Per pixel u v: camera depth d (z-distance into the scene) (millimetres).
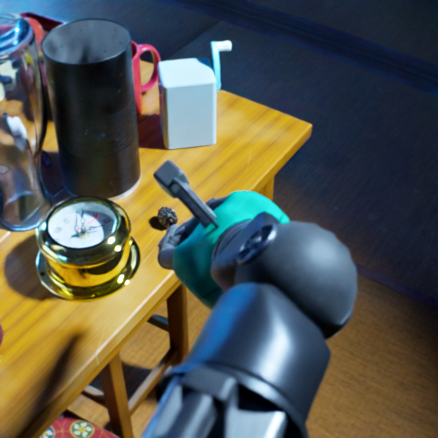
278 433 335
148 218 871
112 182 870
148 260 823
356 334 1625
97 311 770
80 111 790
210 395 294
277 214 547
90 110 790
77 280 772
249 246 427
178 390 348
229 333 368
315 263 404
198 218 541
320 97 2275
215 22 2605
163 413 339
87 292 783
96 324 758
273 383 349
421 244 1826
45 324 756
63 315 765
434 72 2401
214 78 904
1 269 810
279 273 404
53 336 746
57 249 752
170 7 2685
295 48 2483
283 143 976
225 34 2543
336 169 2027
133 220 868
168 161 527
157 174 526
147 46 992
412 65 2427
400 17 2675
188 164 942
